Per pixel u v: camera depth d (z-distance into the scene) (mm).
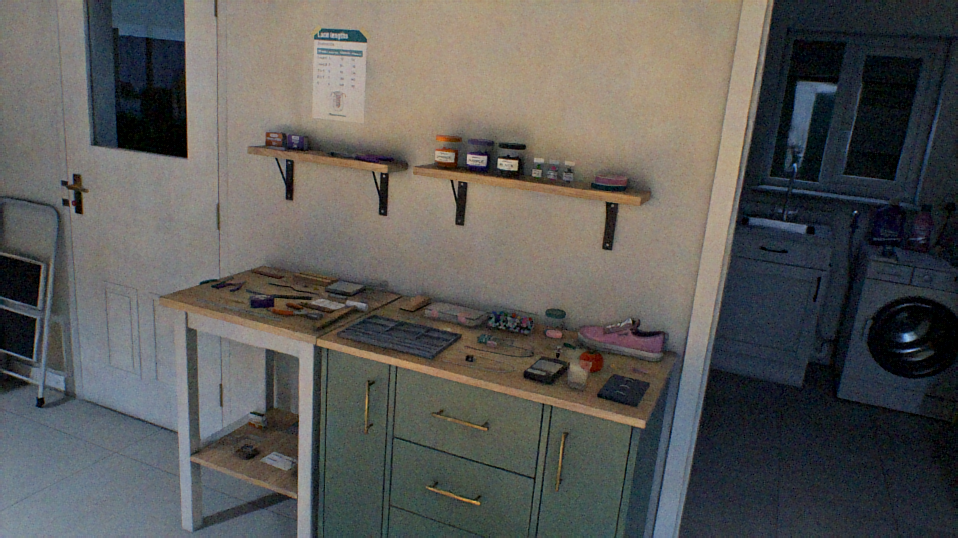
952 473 3301
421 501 1990
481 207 2293
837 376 4188
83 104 2914
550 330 2084
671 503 2231
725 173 1960
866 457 3395
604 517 1770
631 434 1706
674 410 2177
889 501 3019
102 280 3092
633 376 1915
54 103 2982
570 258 2208
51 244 3180
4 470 2721
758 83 1891
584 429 1741
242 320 2115
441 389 1883
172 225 2854
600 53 2040
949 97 4021
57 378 3350
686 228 2048
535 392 1765
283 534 2495
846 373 3993
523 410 1798
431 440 1932
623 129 2060
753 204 4552
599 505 1769
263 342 2153
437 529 1988
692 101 1968
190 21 2603
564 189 2014
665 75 1982
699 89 1954
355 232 2507
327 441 2082
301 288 2441
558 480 1759
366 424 1964
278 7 2439
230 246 2754
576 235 2185
